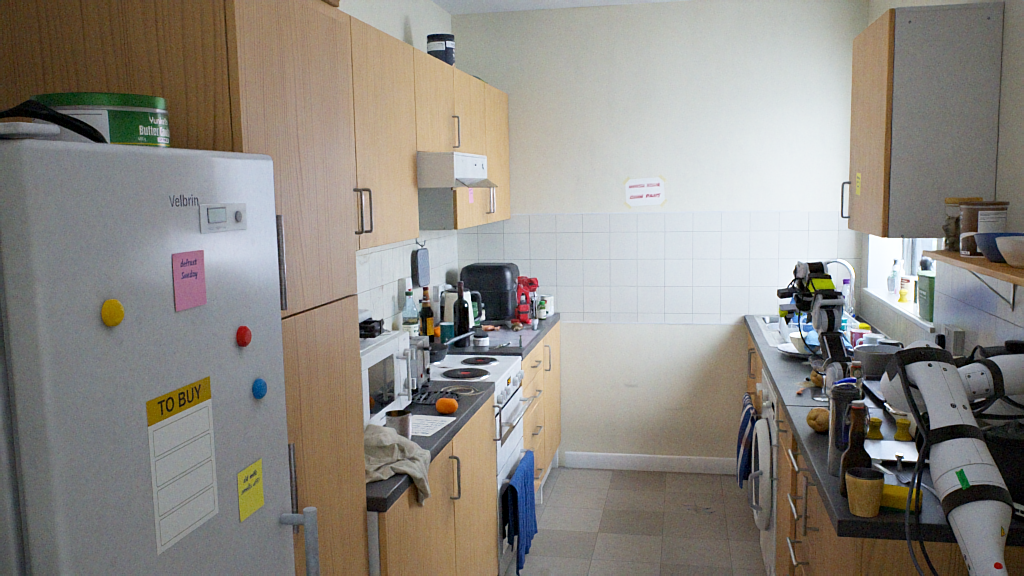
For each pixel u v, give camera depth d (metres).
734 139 4.687
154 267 1.096
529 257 4.987
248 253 1.333
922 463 1.328
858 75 3.092
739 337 4.814
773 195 4.684
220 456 1.255
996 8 2.575
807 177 4.639
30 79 1.527
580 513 4.367
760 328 4.311
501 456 3.394
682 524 4.199
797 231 4.684
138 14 1.472
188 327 1.172
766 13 4.575
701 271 4.809
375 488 2.127
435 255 4.618
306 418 1.721
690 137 4.730
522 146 4.914
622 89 4.767
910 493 1.345
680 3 4.652
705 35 4.648
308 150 1.725
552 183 4.907
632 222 4.848
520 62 4.856
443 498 2.579
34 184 0.895
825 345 2.716
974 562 1.208
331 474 1.845
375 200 2.787
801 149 4.627
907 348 1.423
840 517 1.885
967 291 2.898
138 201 1.063
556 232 4.938
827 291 2.753
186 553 1.170
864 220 2.979
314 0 2.319
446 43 4.058
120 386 1.031
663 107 4.737
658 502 4.495
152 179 1.091
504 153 4.788
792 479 2.867
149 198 1.085
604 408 5.013
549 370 4.453
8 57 1.530
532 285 4.219
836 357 2.668
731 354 4.834
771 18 4.573
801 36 4.556
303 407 1.708
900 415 2.511
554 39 4.804
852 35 4.507
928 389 1.362
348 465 1.939
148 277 1.084
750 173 4.693
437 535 2.517
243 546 1.322
